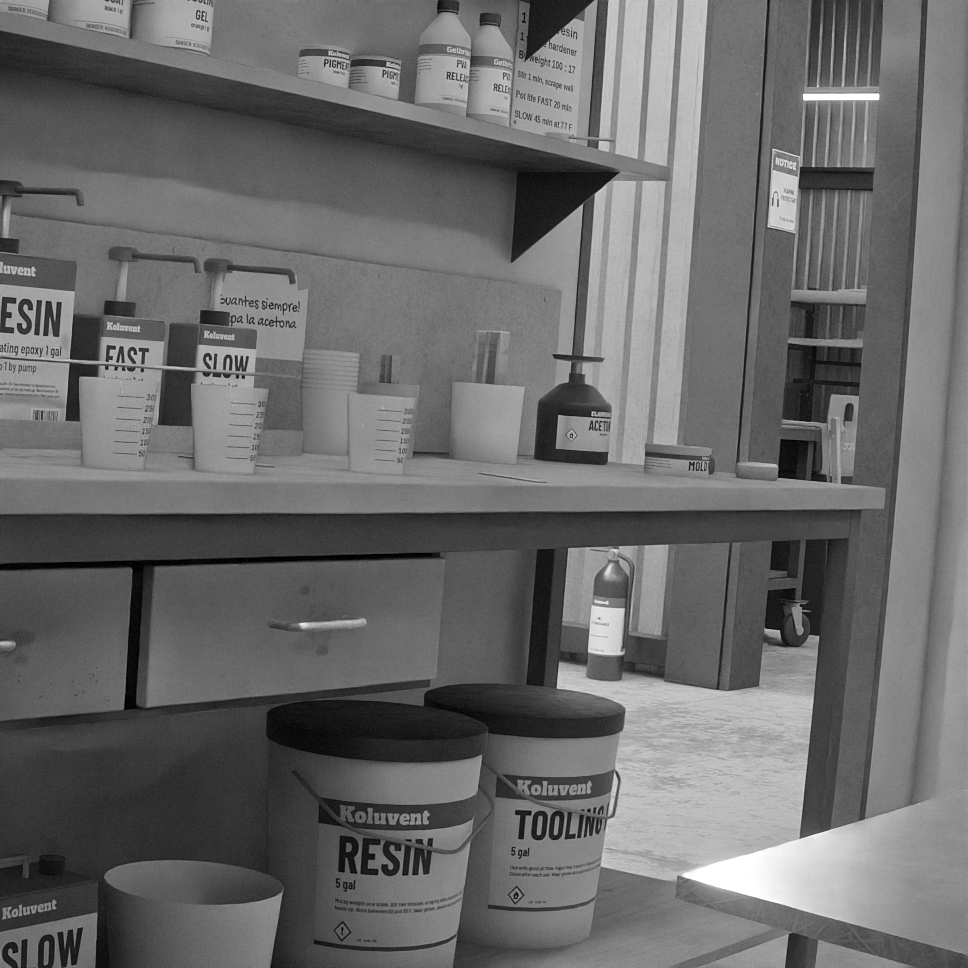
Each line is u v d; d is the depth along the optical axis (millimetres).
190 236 2974
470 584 3569
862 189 18605
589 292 7836
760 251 7216
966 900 645
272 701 2283
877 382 4883
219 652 2174
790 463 8837
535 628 3670
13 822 2784
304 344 3171
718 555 7278
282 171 3116
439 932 2790
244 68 2691
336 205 3219
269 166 3092
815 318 18690
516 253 3574
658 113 7665
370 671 2374
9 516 1925
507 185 3566
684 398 7561
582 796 3034
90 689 2030
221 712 3100
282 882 2790
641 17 7717
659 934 3155
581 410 3425
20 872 2320
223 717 3104
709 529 2943
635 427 7697
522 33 3564
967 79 5063
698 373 7347
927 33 4861
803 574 8926
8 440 2471
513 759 2999
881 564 4863
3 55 2559
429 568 2447
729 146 7288
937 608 5094
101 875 2923
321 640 2302
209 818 3095
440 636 3513
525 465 3166
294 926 2771
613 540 2747
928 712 5098
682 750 5949
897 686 4984
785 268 7343
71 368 2690
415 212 3374
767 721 6606
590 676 7344
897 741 5015
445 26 3172
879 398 4878
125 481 2001
